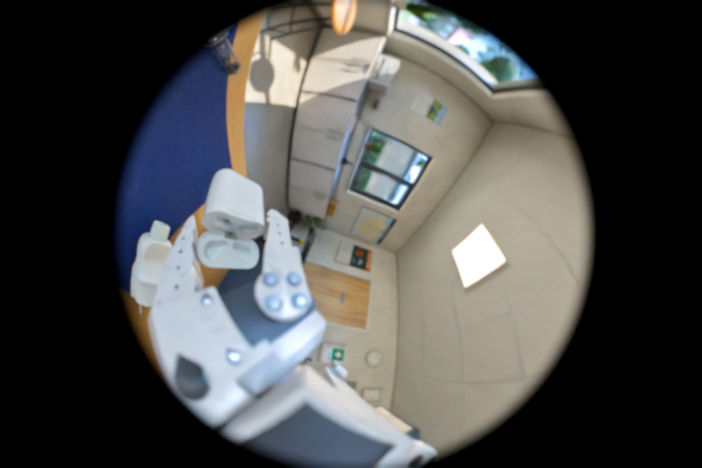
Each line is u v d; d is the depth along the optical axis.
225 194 0.050
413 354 1.291
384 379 1.229
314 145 1.401
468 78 0.452
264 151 1.045
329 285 2.153
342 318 1.827
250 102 0.522
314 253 2.485
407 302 2.053
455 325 0.991
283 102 0.845
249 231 0.074
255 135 0.804
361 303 2.102
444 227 1.821
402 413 0.649
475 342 0.658
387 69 0.660
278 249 0.055
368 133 1.513
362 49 0.504
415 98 1.047
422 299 1.734
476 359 0.533
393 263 2.976
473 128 1.052
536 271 0.376
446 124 1.176
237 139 0.094
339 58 0.601
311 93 0.925
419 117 1.227
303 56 0.526
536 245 0.422
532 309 0.301
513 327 0.393
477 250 1.085
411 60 0.645
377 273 2.646
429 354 1.067
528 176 0.502
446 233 1.739
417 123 1.296
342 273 2.398
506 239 0.760
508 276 0.641
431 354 1.042
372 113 1.324
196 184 0.066
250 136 0.755
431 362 0.962
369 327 1.833
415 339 1.434
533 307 0.300
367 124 1.449
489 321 0.645
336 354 1.324
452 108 0.980
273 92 0.643
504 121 0.620
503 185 0.841
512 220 0.715
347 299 2.080
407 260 2.620
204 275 0.099
